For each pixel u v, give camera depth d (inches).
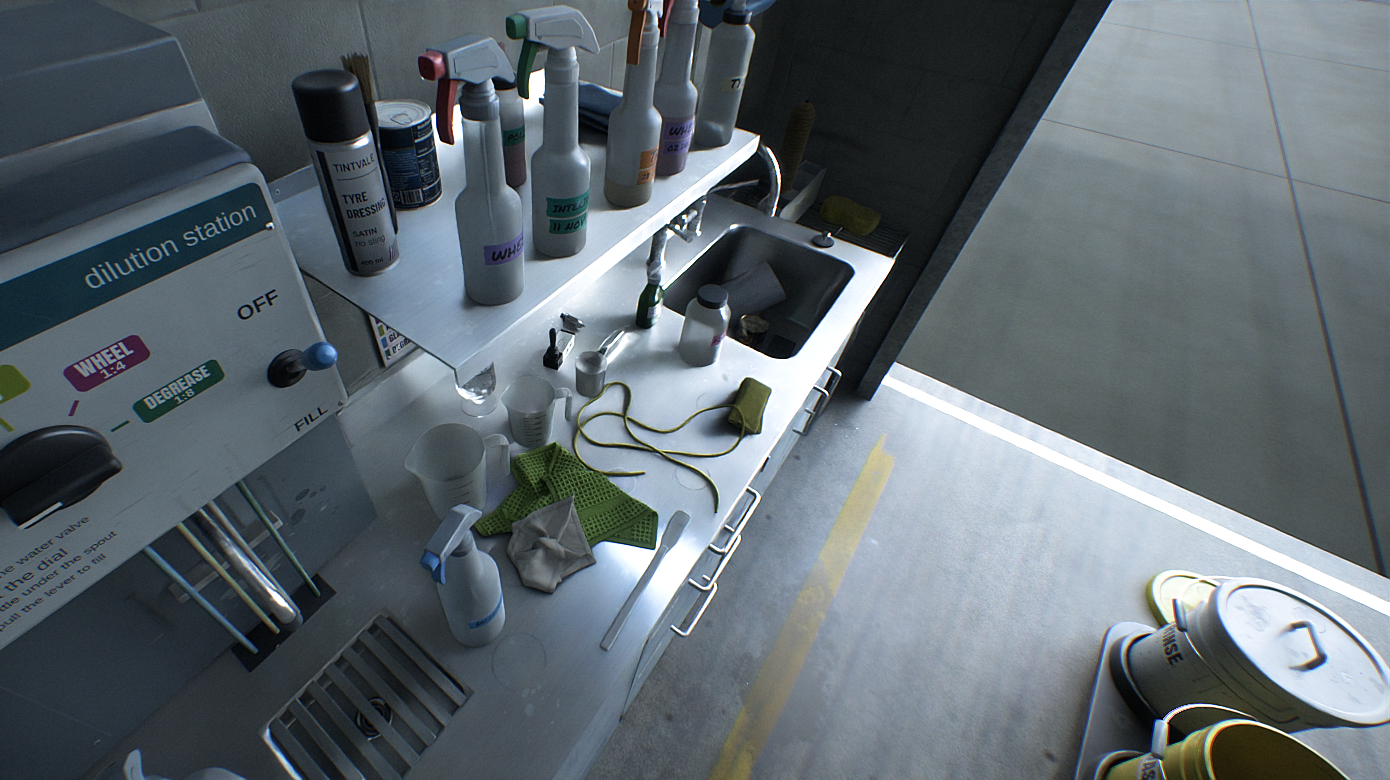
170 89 18.85
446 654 33.67
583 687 32.61
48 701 25.66
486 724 31.23
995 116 66.97
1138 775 51.63
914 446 89.62
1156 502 83.46
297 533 33.81
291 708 31.57
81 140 17.38
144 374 17.89
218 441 21.17
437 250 28.08
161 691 30.89
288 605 21.53
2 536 16.75
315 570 36.81
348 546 38.22
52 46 17.30
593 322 54.52
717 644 68.36
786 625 70.09
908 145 74.09
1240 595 54.96
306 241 28.36
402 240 28.61
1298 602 54.61
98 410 17.28
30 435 15.93
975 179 69.28
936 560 76.45
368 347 41.57
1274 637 52.28
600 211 30.96
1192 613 57.84
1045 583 74.57
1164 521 81.35
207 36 25.12
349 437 43.05
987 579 74.77
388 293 25.68
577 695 32.32
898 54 69.40
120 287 16.22
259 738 30.54
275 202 30.69
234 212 17.80
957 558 76.71
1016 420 93.80
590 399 47.75
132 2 22.60
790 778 59.31
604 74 49.15
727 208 69.68
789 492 83.27
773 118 82.74
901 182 77.02
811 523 79.86
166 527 21.08
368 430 44.42
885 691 65.22
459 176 33.29
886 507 81.90
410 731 31.94
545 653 33.83
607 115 36.59
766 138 84.98
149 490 19.85
